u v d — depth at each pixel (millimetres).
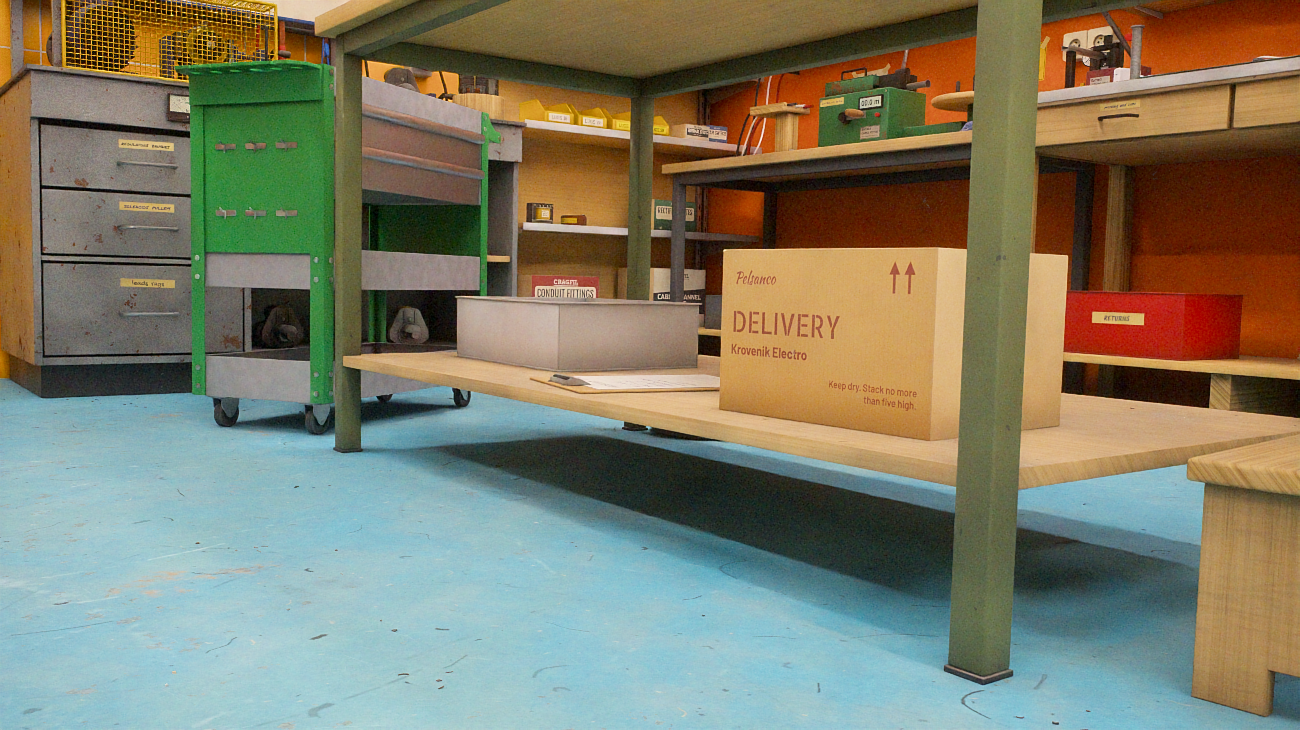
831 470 2124
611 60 2343
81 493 1740
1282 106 2539
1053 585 1334
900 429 1192
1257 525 931
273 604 1183
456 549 1440
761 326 1346
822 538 1552
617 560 1403
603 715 903
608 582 1300
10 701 903
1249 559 937
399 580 1288
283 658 1019
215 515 1606
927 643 1105
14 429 2403
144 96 3023
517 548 1453
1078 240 3510
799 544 1513
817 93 4511
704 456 2257
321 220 2343
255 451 2186
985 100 974
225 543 1443
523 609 1187
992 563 989
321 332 2361
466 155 2887
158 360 3114
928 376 1162
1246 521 938
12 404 2835
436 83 4250
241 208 2419
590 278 4335
